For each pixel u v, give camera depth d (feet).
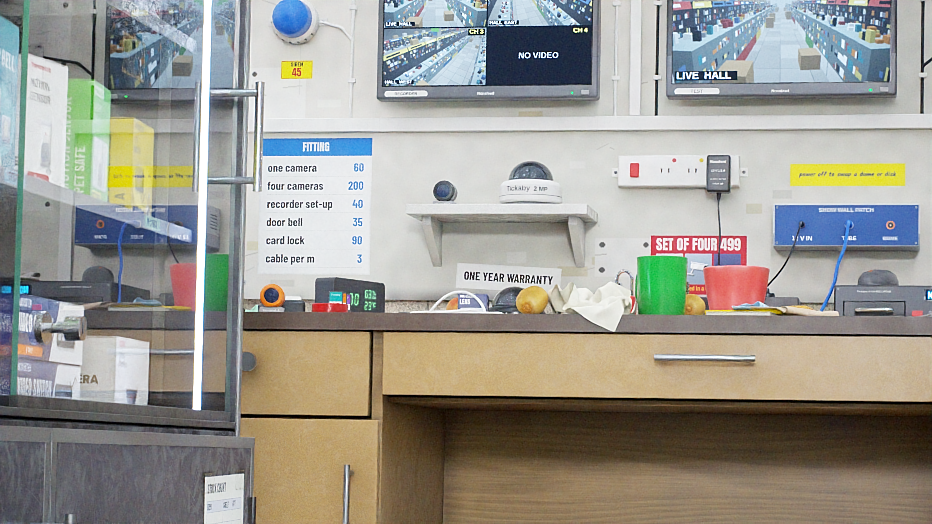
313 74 14.499
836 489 13.650
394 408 12.667
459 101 14.204
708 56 13.856
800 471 13.694
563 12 14.027
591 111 14.183
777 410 12.836
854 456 13.648
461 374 12.263
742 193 13.988
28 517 6.433
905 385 11.870
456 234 14.264
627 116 14.092
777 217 13.646
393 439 12.644
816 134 13.941
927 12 13.888
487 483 14.002
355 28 14.477
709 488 13.776
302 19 14.309
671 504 13.806
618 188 14.117
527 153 14.230
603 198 14.128
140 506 7.384
